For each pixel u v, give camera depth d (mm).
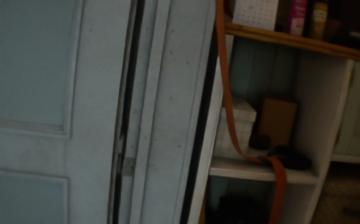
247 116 981
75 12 764
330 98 951
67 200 873
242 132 996
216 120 894
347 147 928
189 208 1042
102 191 890
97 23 782
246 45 1229
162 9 805
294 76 1260
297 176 944
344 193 993
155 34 818
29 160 834
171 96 876
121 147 901
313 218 1016
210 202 1372
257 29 838
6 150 816
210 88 976
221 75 863
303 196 1028
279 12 2308
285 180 938
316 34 912
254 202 1379
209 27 847
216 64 869
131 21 823
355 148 930
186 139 912
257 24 915
